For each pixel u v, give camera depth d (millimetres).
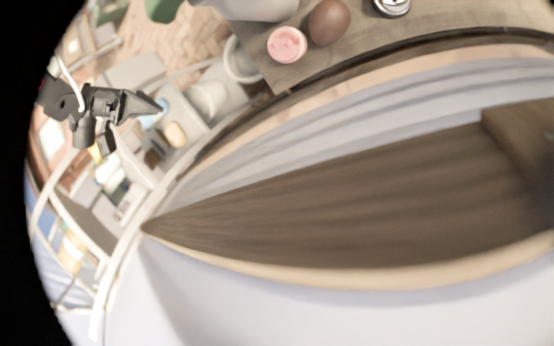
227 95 1005
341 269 85
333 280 89
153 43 808
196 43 876
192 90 861
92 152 265
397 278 70
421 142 120
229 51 669
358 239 93
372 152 143
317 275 91
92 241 209
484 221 59
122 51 767
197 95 943
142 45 793
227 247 149
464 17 124
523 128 56
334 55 241
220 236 170
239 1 97
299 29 216
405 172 109
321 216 120
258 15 136
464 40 332
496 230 52
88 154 1459
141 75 791
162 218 479
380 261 78
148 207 445
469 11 110
